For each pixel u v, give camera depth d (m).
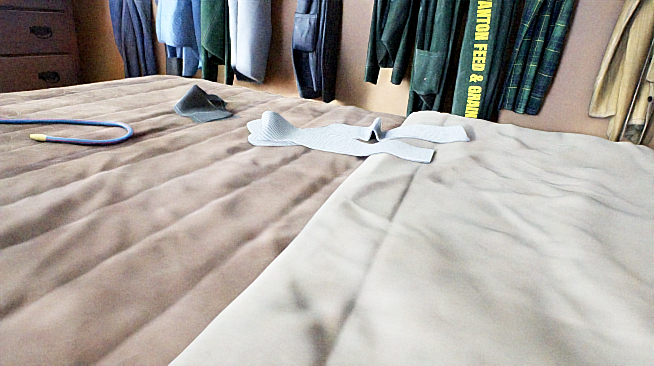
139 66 2.021
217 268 0.334
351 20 1.471
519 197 0.505
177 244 0.362
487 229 0.413
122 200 0.443
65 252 0.336
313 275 0.314
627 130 1.180
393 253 0.344
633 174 0.627
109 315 0.270
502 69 1.302
